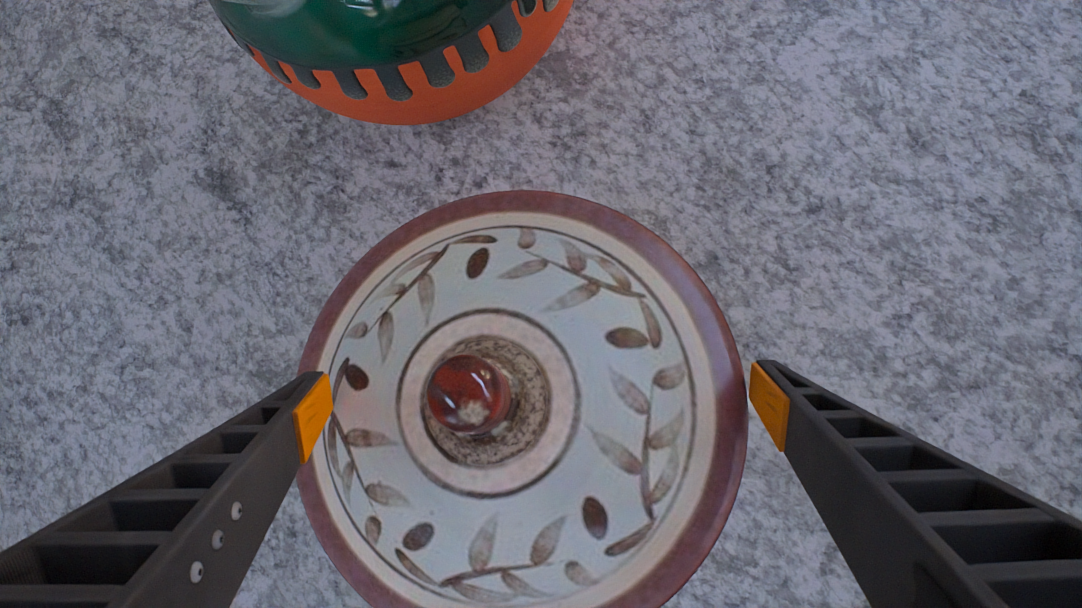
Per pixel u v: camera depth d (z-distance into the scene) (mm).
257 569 236
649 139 246
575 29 261
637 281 145
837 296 224
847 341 221
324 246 258
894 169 230
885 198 228
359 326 149
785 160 237
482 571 132
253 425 117
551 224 153
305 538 235
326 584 231
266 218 265
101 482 253
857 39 242
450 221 159
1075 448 203
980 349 213
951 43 236
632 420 131
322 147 268
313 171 266
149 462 251
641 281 145
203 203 271
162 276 267
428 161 259
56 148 290
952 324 216
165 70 289
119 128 286
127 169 281
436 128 261
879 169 231
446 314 138
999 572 74
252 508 105
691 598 212
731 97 245
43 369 267
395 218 256
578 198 158
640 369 134
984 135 227
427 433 131
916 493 94
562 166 250
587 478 128
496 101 260
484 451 126
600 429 129
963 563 75
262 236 264
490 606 136
